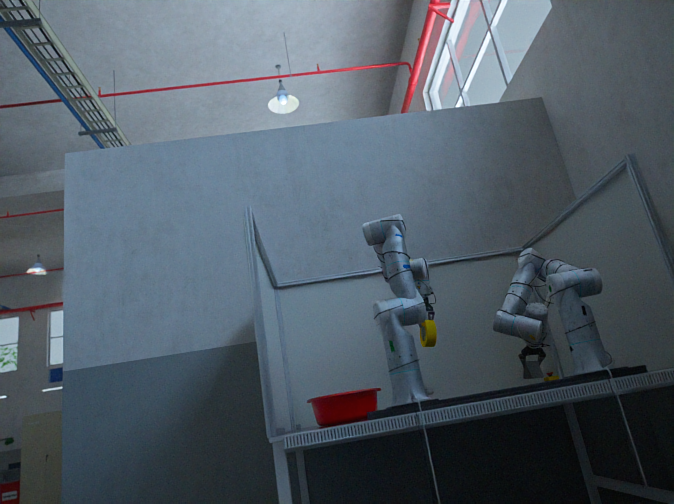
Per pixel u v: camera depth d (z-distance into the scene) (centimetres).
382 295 335.2
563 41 363.6
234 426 315.3
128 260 346.5
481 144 387.3
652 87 284.6
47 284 1460.2
